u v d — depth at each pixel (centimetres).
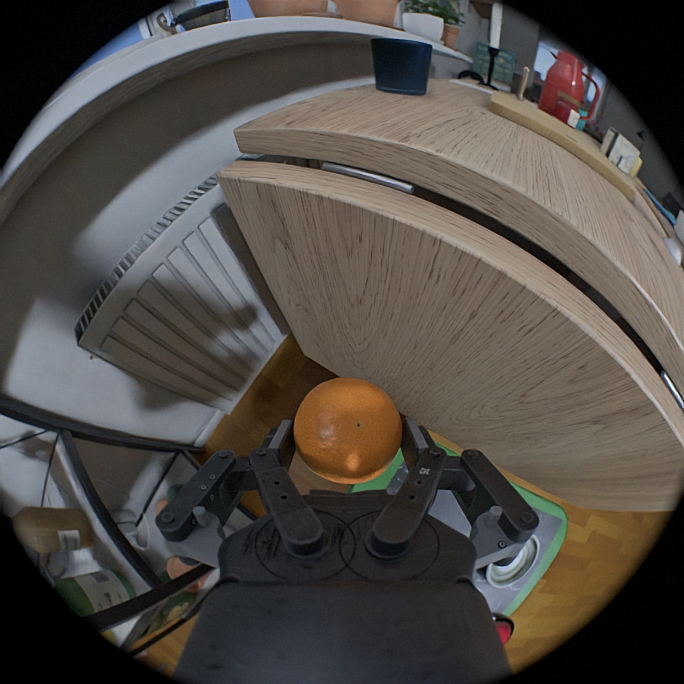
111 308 23.4
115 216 23.2
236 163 15.5
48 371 20.1
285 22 8.2
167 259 28.7
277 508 6.9
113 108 10.1
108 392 34.5
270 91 30.0
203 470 9.0
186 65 10.5
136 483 48.5
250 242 22.3
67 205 14.6
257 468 9.7
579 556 36.7
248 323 53.7
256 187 14.4
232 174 14.6
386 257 13.9
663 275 5.6
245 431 75.7
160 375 36.4
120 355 27.1
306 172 13.4
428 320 16.6
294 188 12.9
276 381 82.1
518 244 15.2
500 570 19.2
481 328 13.6
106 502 37.1
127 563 14.1
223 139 31.2
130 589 11.5
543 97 24.4
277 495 7.5
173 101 18.3
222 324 46.8
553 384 12.4
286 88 31.9
